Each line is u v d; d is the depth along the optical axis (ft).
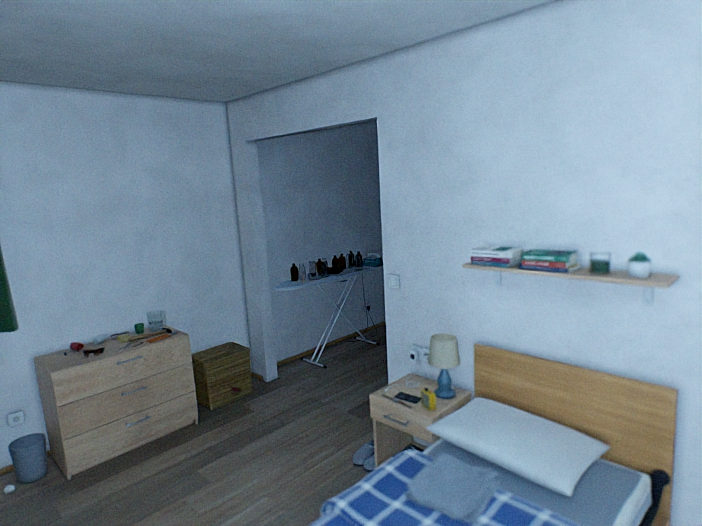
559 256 6.940
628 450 7.123
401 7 6.772
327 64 9.751
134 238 11.962
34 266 10.496
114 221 11.590
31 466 9.979
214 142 13.300
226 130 13.534
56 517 8.903
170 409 11.420
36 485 9.928
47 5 6.086
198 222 13.158
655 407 6.766
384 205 9.873
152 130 12.056
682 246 6.324
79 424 10.006
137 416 10.864
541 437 7.079
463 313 8.927
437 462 6.814
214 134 13.280
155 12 6.471
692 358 6.459
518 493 6.577
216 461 10.357
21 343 10.452
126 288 11.928
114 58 8.550
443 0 6.604
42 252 10.580
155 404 11.142
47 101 10.414
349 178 17.241
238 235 14.108
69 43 7.610
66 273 10.950
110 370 10.351
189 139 12.772
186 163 12.767
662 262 6.514
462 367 9.150
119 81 10.298
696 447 6.607
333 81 10.325
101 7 6.220
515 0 6.782
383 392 9.200
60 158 10.673
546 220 7.531
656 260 6.559
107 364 10.295
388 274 10.113
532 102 7.387
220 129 13.398
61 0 5.950
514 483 6.789
